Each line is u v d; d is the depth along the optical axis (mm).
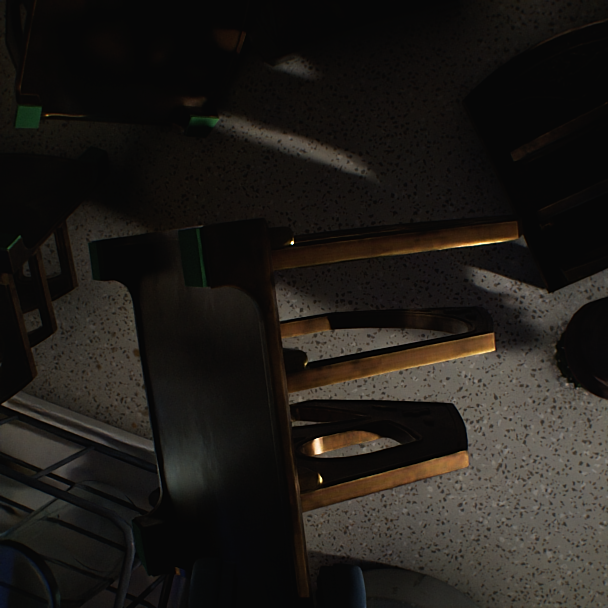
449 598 495
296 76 485
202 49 466
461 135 468
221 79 485
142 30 442
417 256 487
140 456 552
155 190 520
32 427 570
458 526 511
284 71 486
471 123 465
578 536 493
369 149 483
